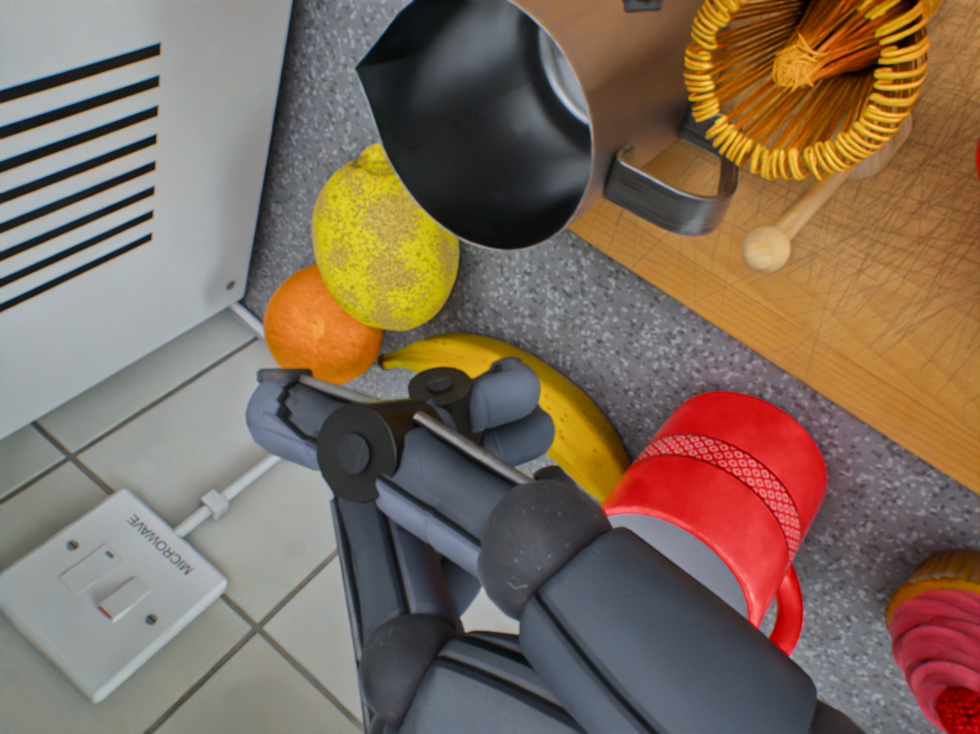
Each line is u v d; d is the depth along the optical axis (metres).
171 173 0.445
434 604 0.121
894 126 0.289
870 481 0.404
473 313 0.496
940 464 0.356
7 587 0.464
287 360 0.498
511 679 0.106
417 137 0.310
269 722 0.472
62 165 0.383
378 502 0.123
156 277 0.494
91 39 0.353
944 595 0.375
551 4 0.250
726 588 0.414
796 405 0.406
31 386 0.468
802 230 0.338
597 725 0.099
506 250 0.290
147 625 0.473
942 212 0.308
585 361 0.466
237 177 0.494
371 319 0.448
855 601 0.445
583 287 0.441
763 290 0.360
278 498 0.553
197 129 0.439
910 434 0.357
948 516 0.392
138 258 0.469
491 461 0.120
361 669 0.117
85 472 0.526
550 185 0.332
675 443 0.395
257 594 0.511
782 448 0.394
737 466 0.378
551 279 0.451
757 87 0.321
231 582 0.511
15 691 0.445
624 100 0.262
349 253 0.422
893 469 0.395
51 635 0.456
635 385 0.455
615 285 0.429
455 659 0.111
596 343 0.455
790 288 0.353
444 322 0.514
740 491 0.369
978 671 0.355
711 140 0.303
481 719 0.104
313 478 0.569
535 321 0.472
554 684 0.103
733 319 0.375
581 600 0.104
